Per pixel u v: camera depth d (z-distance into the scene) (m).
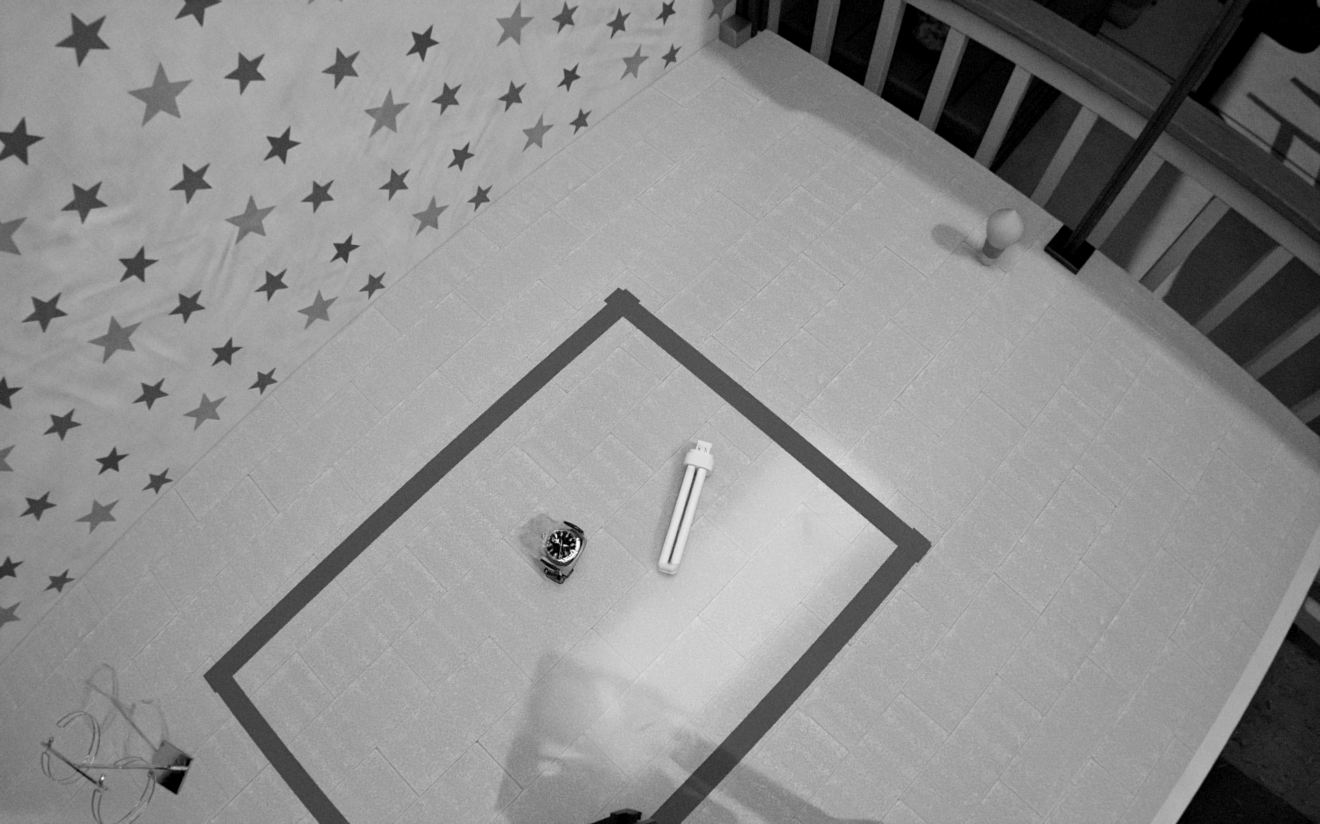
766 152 1.130
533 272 1.064
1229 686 0.837
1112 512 0.922
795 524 0.930
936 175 1.111
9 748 0.843
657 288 1.049
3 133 0.510
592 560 0.922
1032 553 0.908
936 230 1.075
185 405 0.890
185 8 0.566
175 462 0.938
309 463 0.974
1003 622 0.880
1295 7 1.559
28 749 0.843
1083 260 1.041
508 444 0.976
